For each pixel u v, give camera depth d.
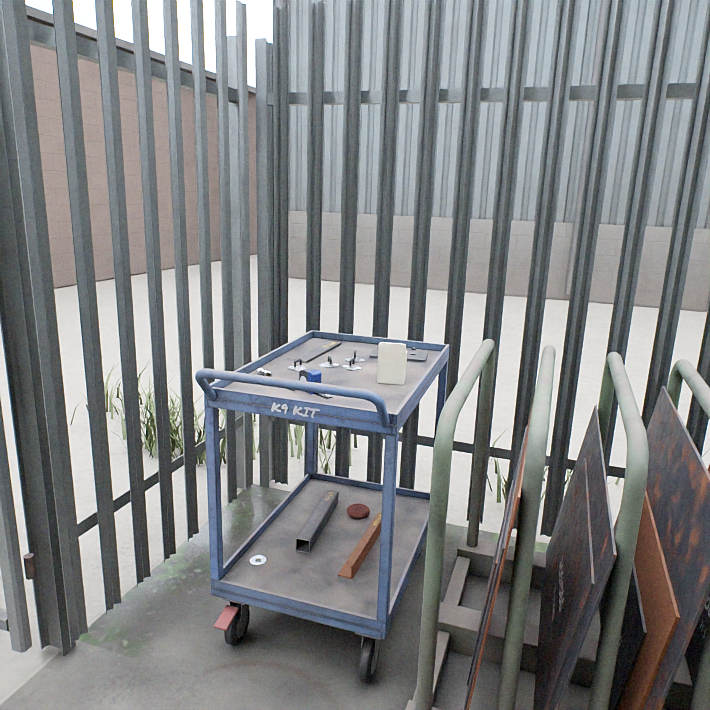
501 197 2.232
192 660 1.846
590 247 2.175
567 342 2.277
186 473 2.309
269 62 2.515
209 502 1.770
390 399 1.710
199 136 2.133
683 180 2.028
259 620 2.027
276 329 2.669
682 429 1.643
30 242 1.515
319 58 2.330
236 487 2.684
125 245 1.836
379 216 2.397
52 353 1.623
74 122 1.606
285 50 2.369
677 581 1.365
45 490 1.702
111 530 1.927
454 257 2.344
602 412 2.035
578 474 2.030
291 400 1.602
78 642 1.904
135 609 2.060
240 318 2.699
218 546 1.804
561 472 2.406
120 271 1.828
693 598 1.243
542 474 1.282
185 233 2.112
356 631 1.715
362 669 1.730
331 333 2.379
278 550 2.046
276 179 2.504
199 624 2.000
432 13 2.161
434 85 2.218
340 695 1.735
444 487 1.356
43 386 1.603
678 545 1.423
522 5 2.057
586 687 1.792
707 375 2.141
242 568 1.942
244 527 2.583
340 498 2.408
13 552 1.672
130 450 1.975
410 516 2.290
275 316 2.652
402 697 1.735
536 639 1.840
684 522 1.424
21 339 1.623
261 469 2.926
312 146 2.427
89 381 1.763
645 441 1.248
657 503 1.694
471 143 2.223
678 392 1.945
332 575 1.921
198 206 2.167
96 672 1.788
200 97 2.123
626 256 2.141
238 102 2.349
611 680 1.335
